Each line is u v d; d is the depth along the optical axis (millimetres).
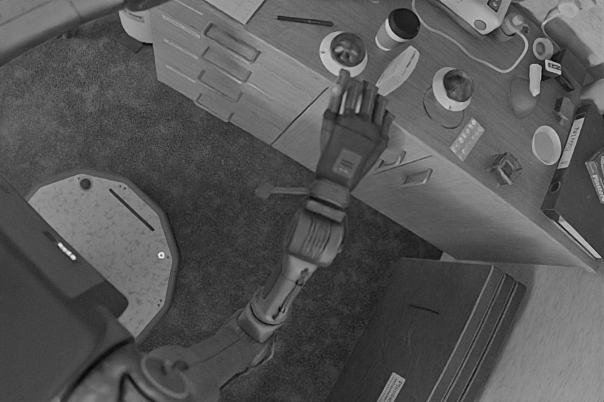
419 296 1532
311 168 1620
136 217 1382
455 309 1298
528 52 1034
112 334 489
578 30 997
